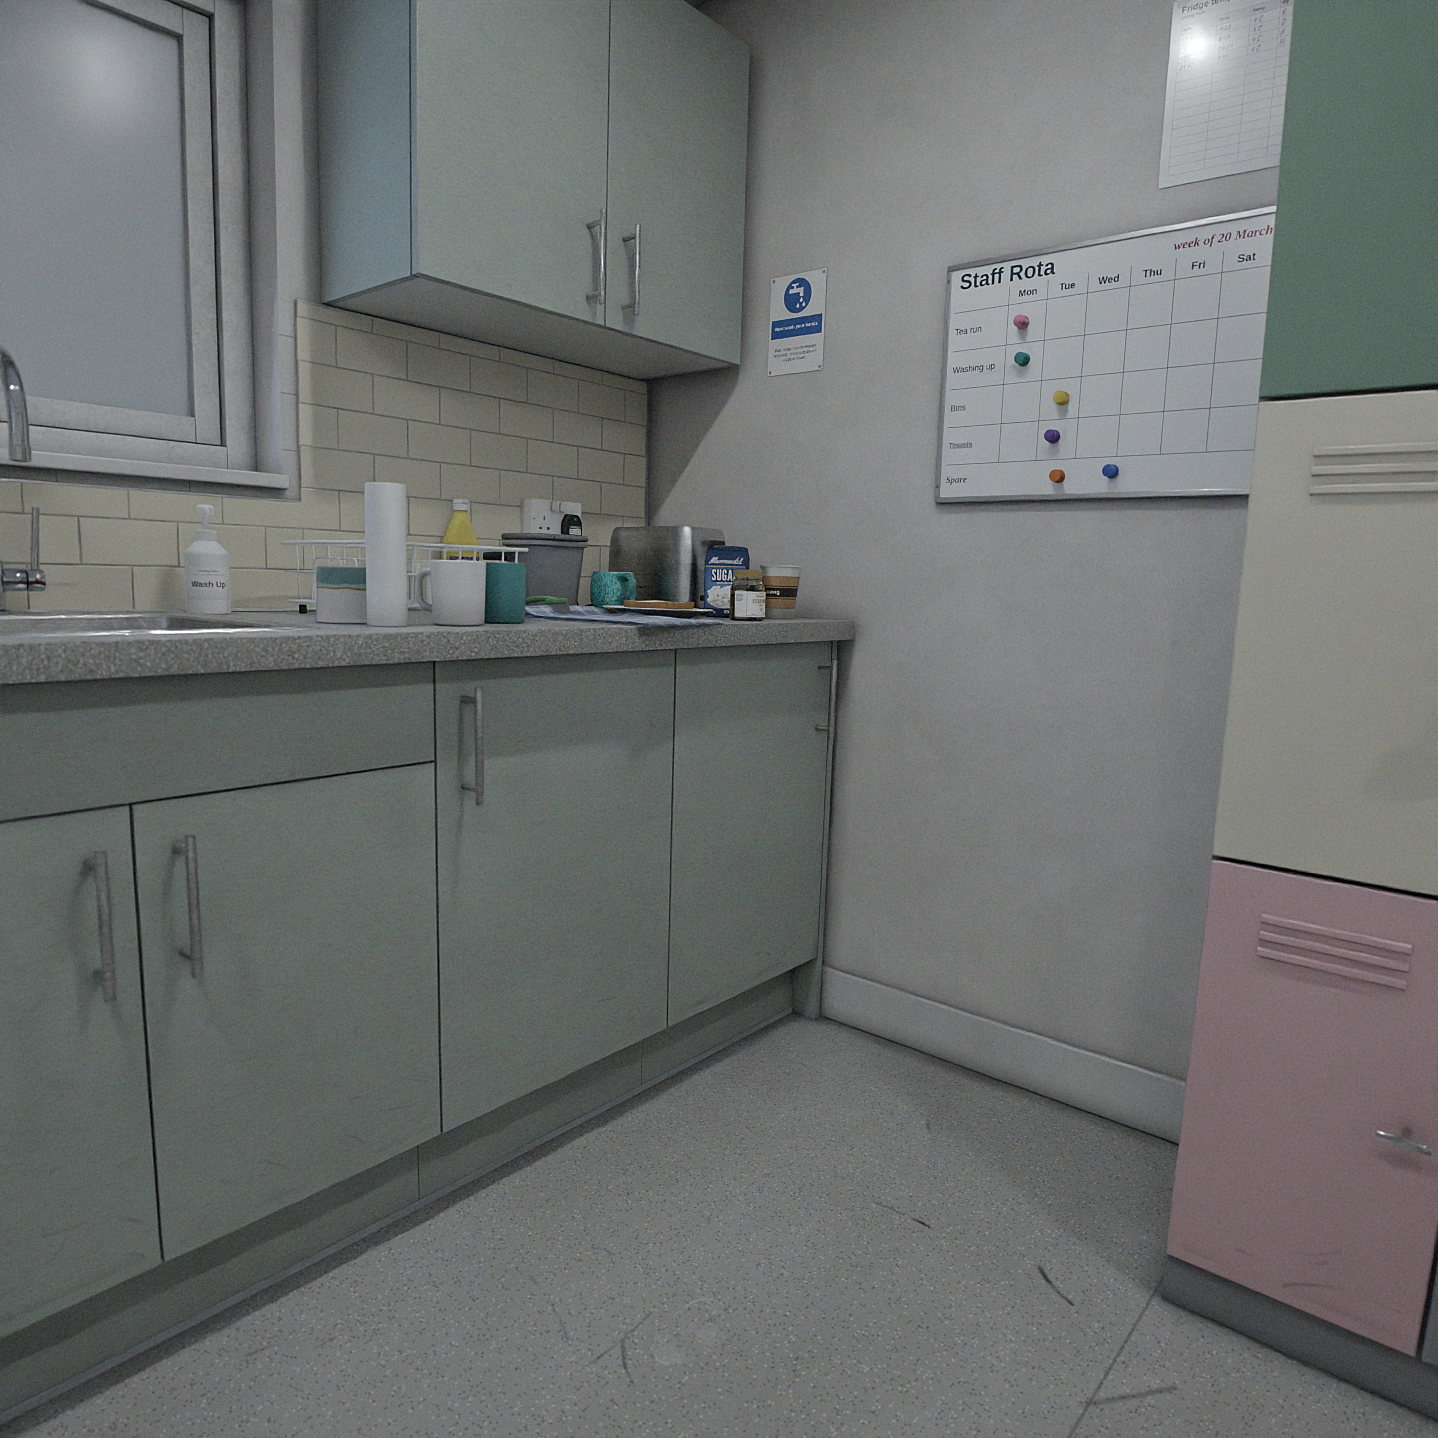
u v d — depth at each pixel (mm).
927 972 2101
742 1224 1529
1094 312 1740
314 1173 1324
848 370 2088
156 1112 1154
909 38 1926
